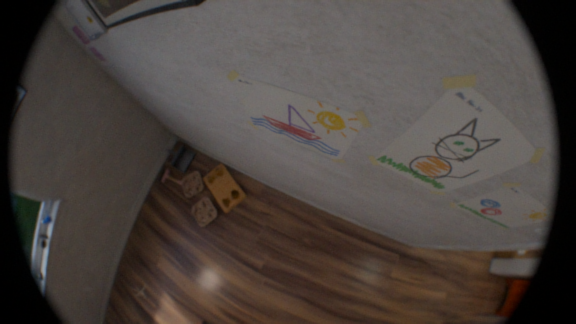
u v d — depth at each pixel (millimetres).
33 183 443
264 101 385
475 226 376
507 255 756
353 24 154
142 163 1424
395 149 310
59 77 489
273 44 230
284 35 208
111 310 1060
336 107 295
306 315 1072
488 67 95
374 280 1117
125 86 879
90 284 910
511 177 161
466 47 99
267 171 1055
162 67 435
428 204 433
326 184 738
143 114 1265
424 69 152
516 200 179
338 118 319
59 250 631
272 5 171
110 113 962
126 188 1306
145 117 1297
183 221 1438
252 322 1076
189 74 413
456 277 966
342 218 1322
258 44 241
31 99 345
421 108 200
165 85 558
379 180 464
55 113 539
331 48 197
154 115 1284
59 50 415
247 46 253
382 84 206
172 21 244
